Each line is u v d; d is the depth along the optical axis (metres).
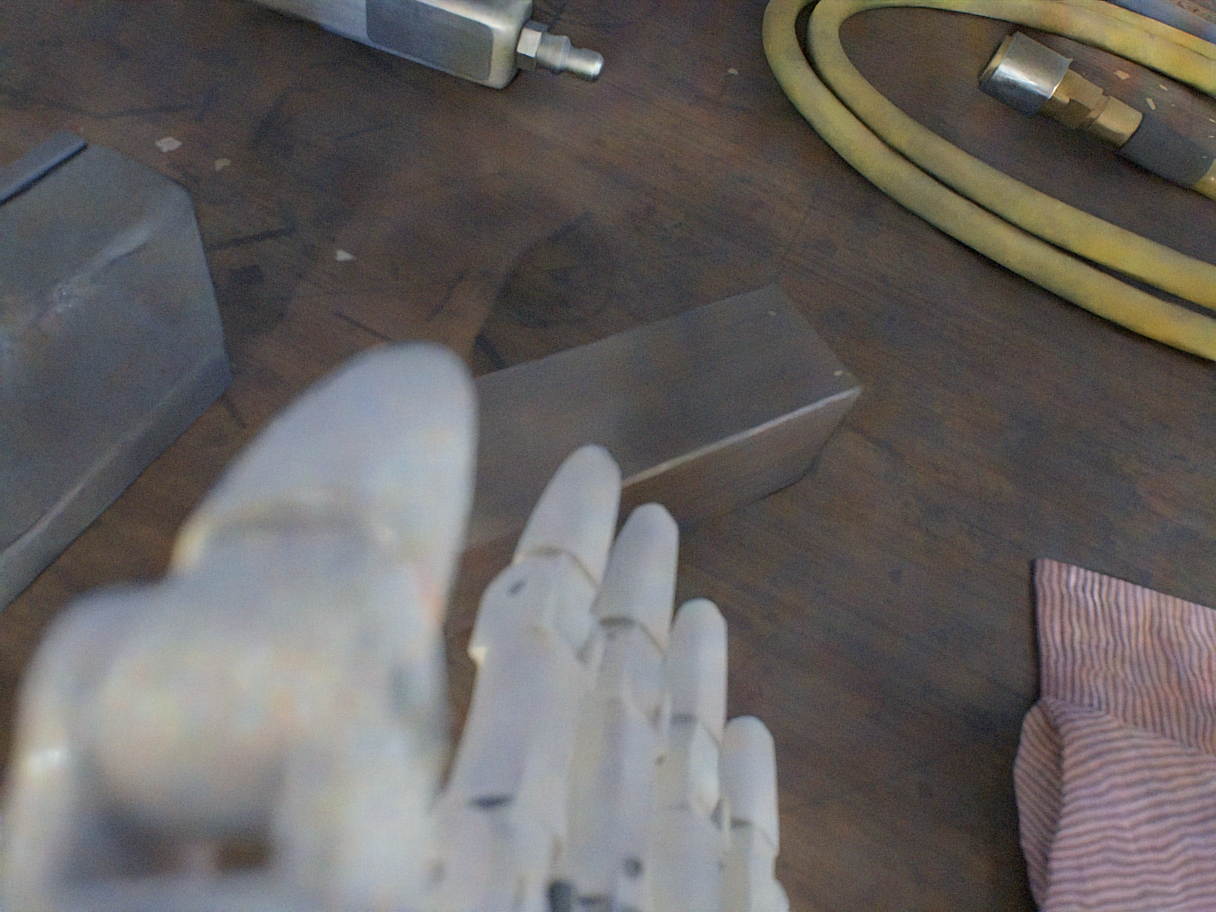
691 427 0.206
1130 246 0.318
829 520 0.256
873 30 0.413
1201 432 0.307
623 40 0.368
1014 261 0.328
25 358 0.167
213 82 0.305
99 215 0.179
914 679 0.233
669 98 0.353
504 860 0.088
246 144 0.292
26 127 0.277
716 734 0.152
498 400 0.200
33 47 0.297
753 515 0.252
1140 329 0.324
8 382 0.166
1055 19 0.435
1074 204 0.368
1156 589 0.266
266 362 0.247
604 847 0.112
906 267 0.325
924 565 0.254
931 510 0.265
